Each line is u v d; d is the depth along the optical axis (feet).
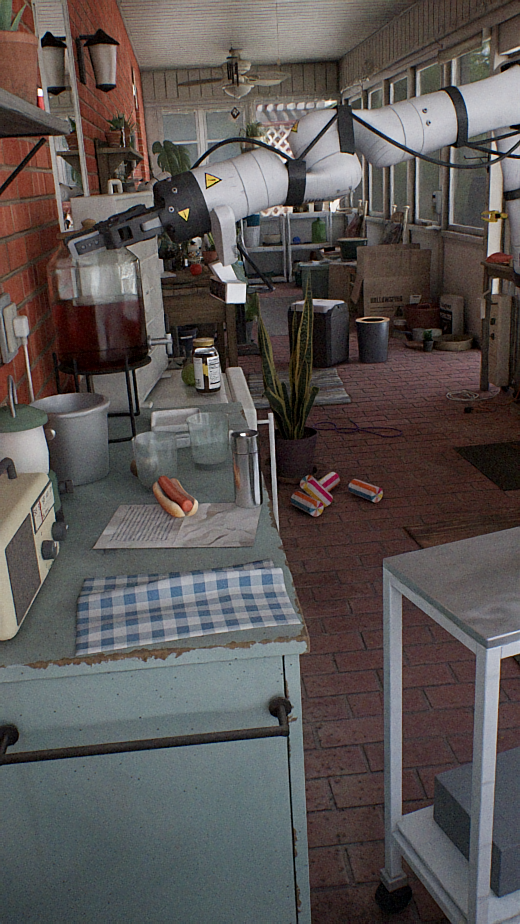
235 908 3.571
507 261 15.785
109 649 3.123
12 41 3.989
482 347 16.889
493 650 3.713
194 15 23.191
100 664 3.091
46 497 3.692
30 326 6.082
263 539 3.996
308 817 6.087
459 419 15.329
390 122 3.293
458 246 22.201
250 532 4.066
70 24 10.280
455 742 6.787
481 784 3.943
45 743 3.219
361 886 5.484
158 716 3.225
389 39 26.518
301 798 3.419
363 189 32.662
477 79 20.430
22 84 4.101
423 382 18.095
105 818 3.359
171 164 21.023
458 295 22.532
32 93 4.176
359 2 22.768
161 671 3.161
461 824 4.713
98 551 3.974
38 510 3.554
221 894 3.539
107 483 4.871
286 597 3.425
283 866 3.519
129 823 3.377
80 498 4.662
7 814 3.310
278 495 12.225
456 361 19.837
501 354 16.172
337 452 13.932
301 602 9.143
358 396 17.290
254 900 3.566
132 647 3.135
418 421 15.357
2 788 3.269
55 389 6.951
